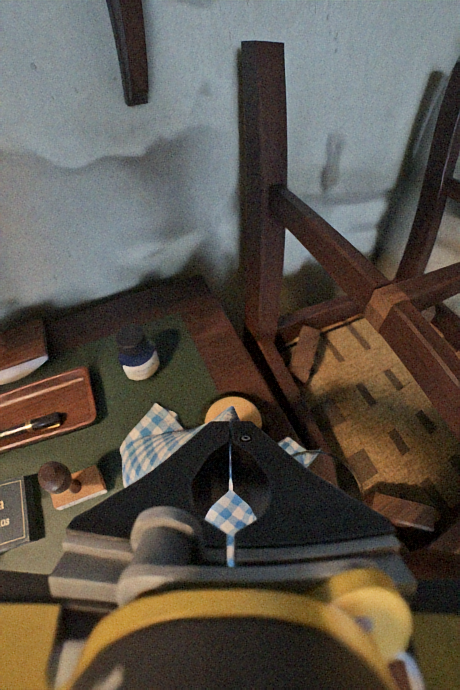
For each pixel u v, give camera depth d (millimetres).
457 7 332
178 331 416
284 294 676
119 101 273
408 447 388
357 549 58
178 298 454
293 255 591
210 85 297
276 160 297
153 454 226
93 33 219
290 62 304
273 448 112
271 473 95
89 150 300
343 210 551
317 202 509
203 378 371
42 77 226
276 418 339
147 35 235
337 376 468
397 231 631
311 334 465
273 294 409
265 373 455
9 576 55
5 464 290
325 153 434
